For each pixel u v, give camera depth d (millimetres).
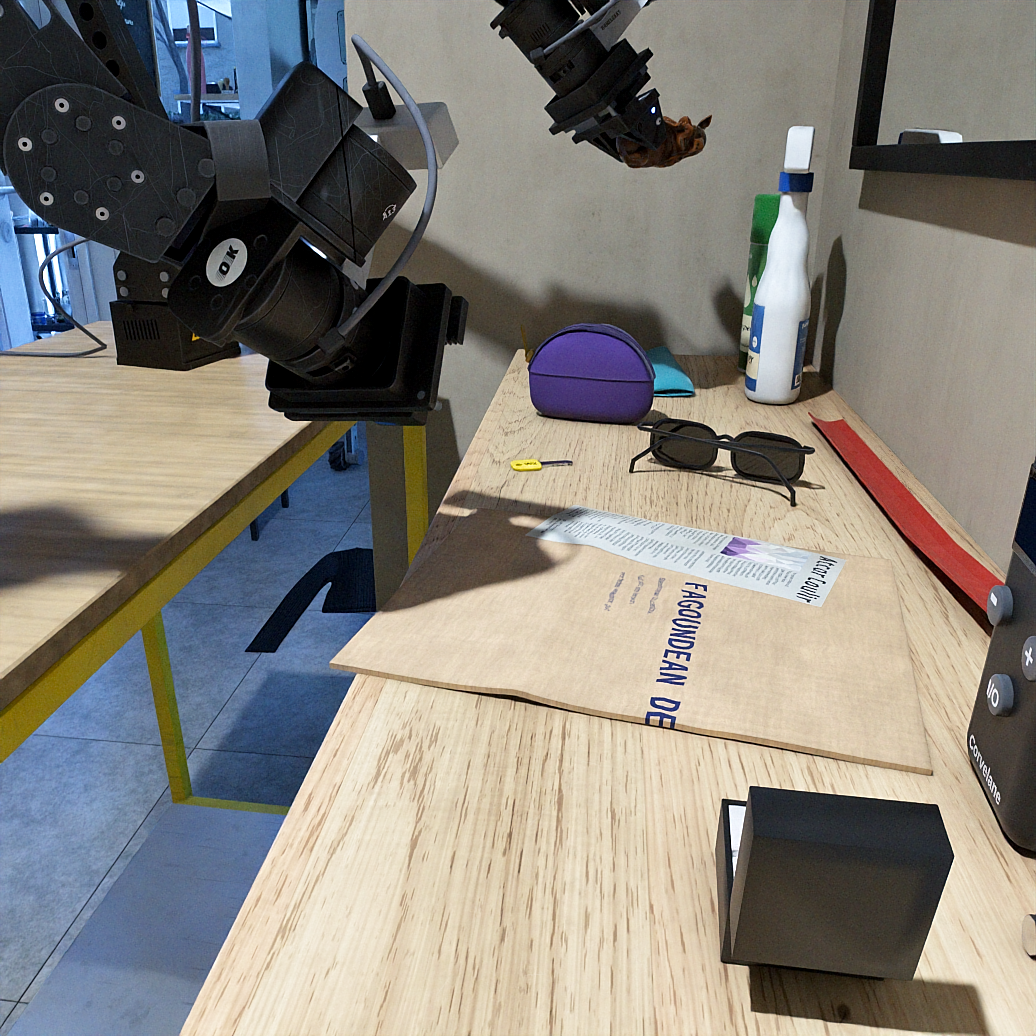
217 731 1856
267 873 310
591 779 361
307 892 303
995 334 577
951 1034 254
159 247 366
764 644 454
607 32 767
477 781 359
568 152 1084
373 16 1046
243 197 372
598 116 768
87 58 346
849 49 970
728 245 1107
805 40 1012
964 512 615
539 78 1055
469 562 542
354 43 427
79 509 549
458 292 1162
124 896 1119
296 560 2641
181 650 2156
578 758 373
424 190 1117
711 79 1037
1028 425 526
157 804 1643
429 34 1048
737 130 1056
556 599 492
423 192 1118
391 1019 258
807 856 228
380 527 1303
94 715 1900
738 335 1149
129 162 351
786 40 1014
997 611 334
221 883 1144
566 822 337
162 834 1224
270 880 307
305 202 385
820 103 1035
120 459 639
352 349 443
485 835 330
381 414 490
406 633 462
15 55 337
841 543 584
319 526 2883
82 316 2457
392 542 1312
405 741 382
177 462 635
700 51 1027
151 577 495
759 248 983
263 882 306
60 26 338
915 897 229
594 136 833
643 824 336
